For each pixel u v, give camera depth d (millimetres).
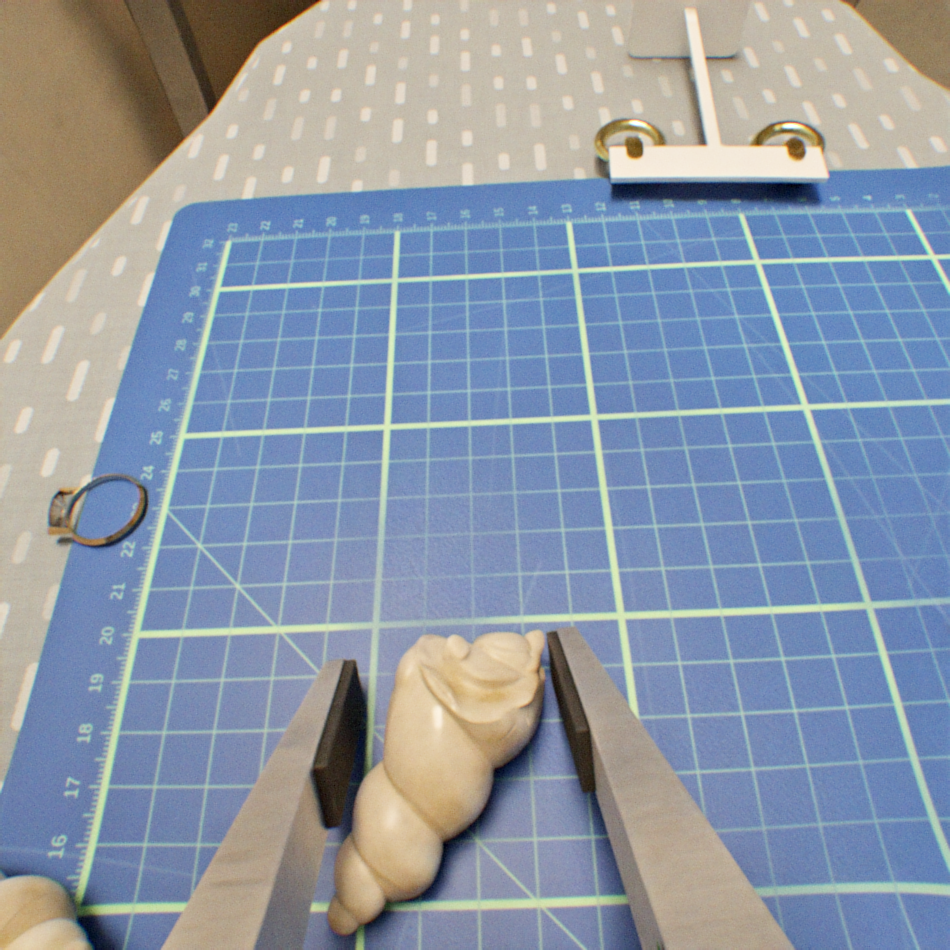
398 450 168
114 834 126
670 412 170
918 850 119
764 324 183
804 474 159
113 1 578
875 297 187
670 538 152
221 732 135
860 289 188
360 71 260
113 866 123
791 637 140
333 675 125
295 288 198
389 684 139
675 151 207
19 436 178
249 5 914
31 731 137
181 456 169
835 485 157
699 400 171
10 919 106
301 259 204
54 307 202
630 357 179
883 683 134
